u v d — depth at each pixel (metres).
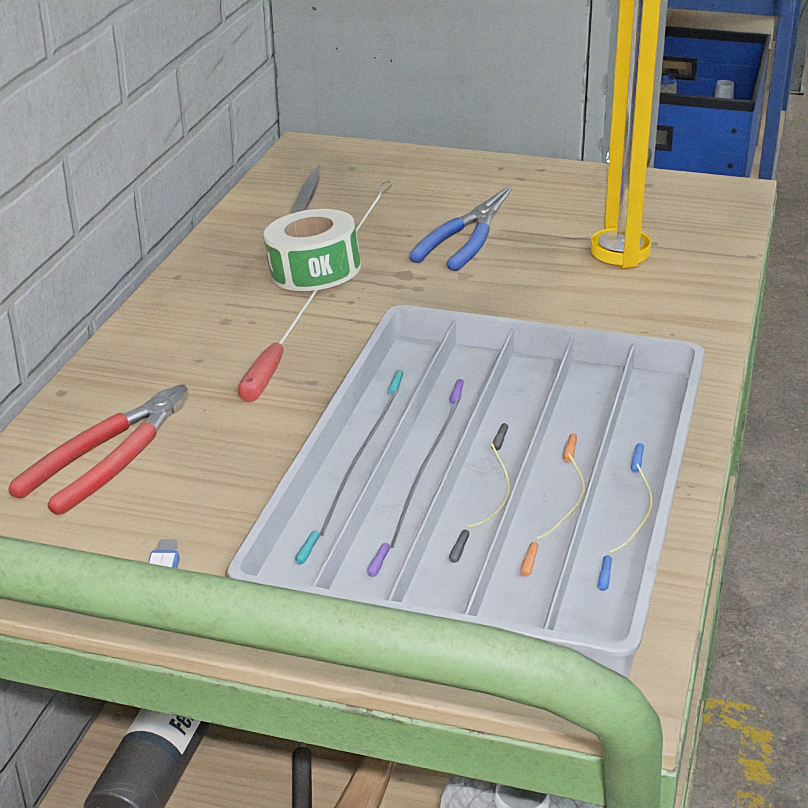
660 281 1.175
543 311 1.134
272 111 1.549
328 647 0.600
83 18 1.122
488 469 0.944
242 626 0.609
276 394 1.035
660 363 1.041
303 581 0.849
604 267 1.197
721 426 0.992
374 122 1.533
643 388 1.026
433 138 1.523
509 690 0.585
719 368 1.058
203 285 1.179
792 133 3.680
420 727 0.774
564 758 0.756
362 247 1.234
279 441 0.983
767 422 2.544
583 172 1.364
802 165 3.505
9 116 1.038
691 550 0.877
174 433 0.993
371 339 1.040
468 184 1.344
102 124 1.178
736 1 2.487
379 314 1.133
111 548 0.886
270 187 1.343
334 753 1.180
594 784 0.760
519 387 1.029
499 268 1.198
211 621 0.612
